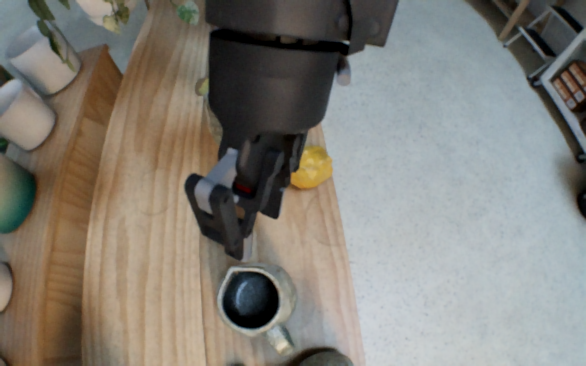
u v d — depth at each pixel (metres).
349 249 1.108
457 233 1.119
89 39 1.850
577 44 1.088
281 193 0.240
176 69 0.545
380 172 1.253
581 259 1.017
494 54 1.671
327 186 0.422
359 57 1.593
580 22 1.267
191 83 0.523
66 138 0.405
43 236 0.329
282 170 0.216
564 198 1.168
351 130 1.354
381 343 0.944
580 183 1.205
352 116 1.392
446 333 0.942
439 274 1.047
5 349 0.254
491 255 1.066
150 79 0.536
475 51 1.671
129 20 1.916
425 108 1.419
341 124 1.370
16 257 0.314
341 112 1.403
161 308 0.347
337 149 1.308
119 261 0.375
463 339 0.924
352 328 0.335
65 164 0.394
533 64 1.655
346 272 0.367
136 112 0.497
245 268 0.284
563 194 1.179
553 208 1.147
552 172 1.240
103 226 0.398
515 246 1.076
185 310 0.347
